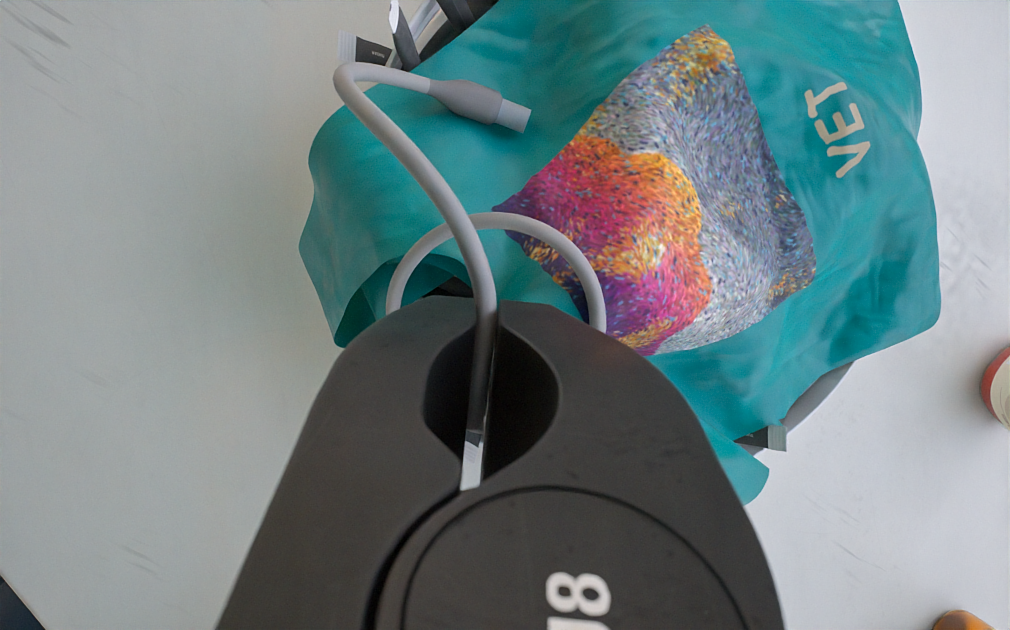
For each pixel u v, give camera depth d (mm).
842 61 229
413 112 212
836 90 218
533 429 115
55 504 308
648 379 103
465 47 223
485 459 144
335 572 59
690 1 211
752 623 60
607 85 206
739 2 218
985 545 451
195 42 289
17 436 299
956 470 433
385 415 84
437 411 113
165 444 315
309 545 62
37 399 298
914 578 441
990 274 412
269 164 304
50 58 277
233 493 326
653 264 194
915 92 261
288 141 304
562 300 186
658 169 199
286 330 319
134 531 318
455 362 117
